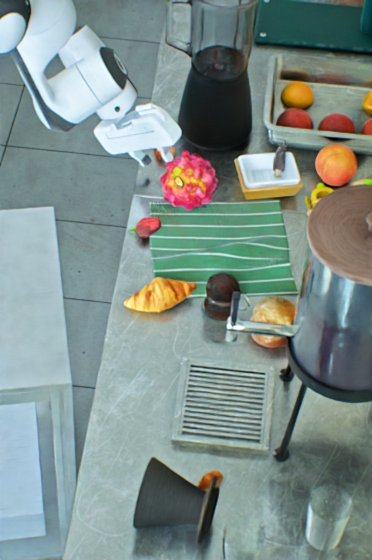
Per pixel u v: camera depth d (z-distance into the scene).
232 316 1.917
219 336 2.220
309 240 1.742
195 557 1.917
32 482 2.752
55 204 3.703
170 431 2.076
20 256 2.447
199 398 2.102
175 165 2.367
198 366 2.162
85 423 3.168
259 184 2.424
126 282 2.299
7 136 3.901
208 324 2.238
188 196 2.360
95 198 3.727
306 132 2.507
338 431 2.089
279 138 2.546
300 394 1.941
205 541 1.937
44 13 1.986
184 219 2.416
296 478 2.022
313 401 2.129
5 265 2.429
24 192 3.733
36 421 2.864
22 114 3.976
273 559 1.920
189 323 2.238
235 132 2.517
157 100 2.658
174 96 2.669
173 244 2.369
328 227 1.753
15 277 2.409
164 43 2.794
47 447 2.937
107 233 3.630
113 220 3.667
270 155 2.482
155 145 2.391
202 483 1.969
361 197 1.797
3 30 1.861
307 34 2.811
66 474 2.479
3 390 2.229
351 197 1.797
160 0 4.425
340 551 1.934
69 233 3.624
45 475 2.884
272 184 2.431
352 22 2.848
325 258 1.713
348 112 2.653
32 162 3.824
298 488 2.009
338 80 2.702
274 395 2.135
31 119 3.961
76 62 2.255
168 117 2.352
